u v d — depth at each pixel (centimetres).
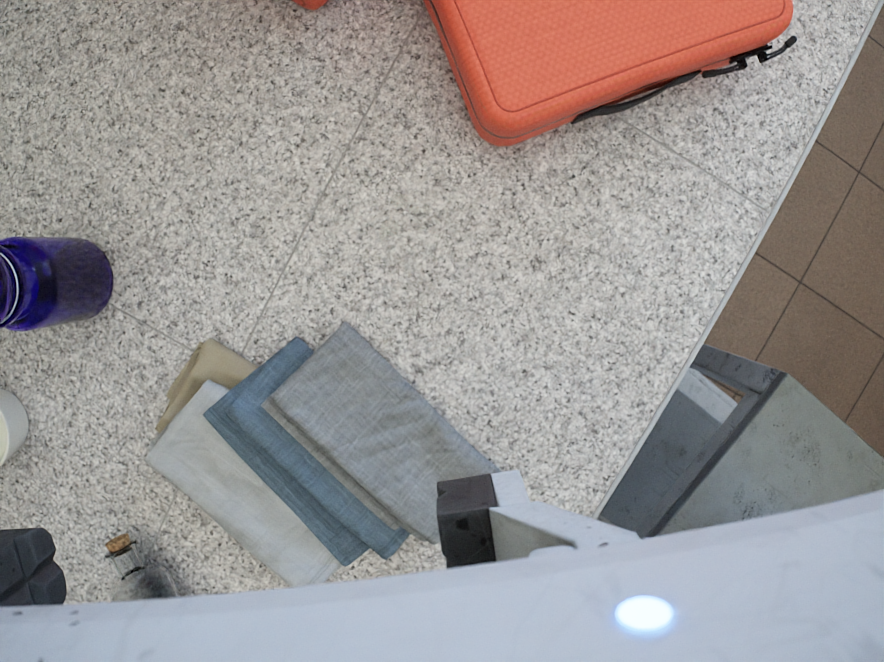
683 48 34.1
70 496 45.0
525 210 42.4
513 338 43.7
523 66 34.1
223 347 42.4
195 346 43.4
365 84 41.0
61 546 45.6
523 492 9.2
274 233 42.3
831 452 61.8
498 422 44.6
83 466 44.6
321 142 41.5
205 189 41.8
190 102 40.9
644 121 41.6
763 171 42.2
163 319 43.1
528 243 42.7
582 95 34.6
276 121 41.2
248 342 43.4
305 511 43.4
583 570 5.1
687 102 41.4
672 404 102.3
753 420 61.1
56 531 45.4
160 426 42.7
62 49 40.1
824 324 133.3
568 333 43.7
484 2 33.5
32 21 39.7
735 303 132.3
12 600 9.4
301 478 42.1
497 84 34.3
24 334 43.1
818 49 40.9
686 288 43.3
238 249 42.5
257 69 40.7
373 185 42.0
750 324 133.0
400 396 42.5
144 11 39.9
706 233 42.8
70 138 41.0
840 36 40.8
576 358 44.0
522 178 42.1
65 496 45.0
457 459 43.3
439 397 44.2
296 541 44.2
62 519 45.2
